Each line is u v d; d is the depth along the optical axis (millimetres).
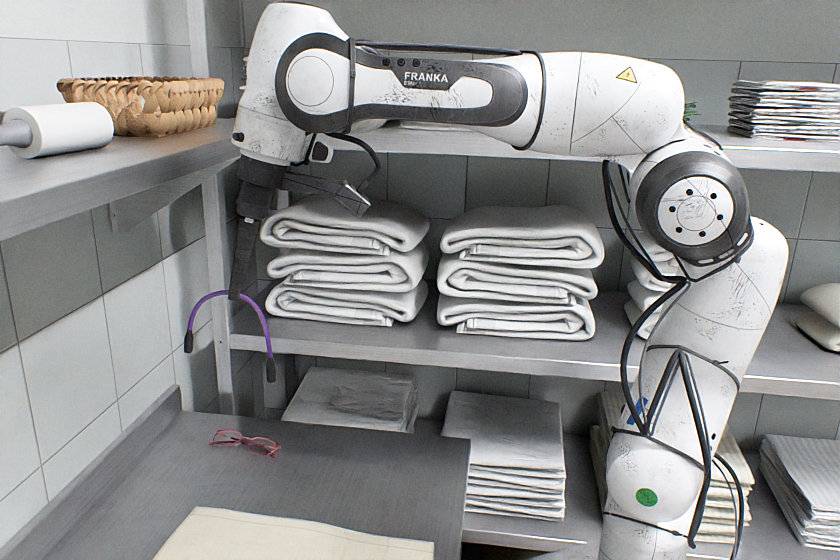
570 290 1329
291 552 983
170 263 1316
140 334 1222
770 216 1560
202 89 936
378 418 1522
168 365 1336
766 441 1629
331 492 1121
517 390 1798
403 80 651
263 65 748
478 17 1515
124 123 851
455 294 1350
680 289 706
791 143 1171
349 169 1664
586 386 1766
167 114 862
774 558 1364
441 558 980
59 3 955
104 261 1095
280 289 1417
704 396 737
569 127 679
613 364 1258
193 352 1444
